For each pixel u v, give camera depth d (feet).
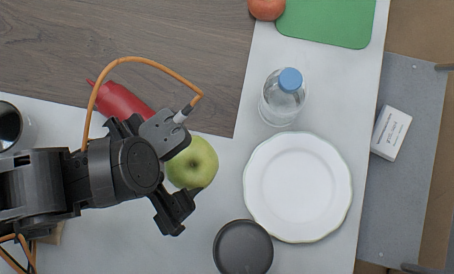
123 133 2.829
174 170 2.893
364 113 3.608
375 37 3.735
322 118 3.599
